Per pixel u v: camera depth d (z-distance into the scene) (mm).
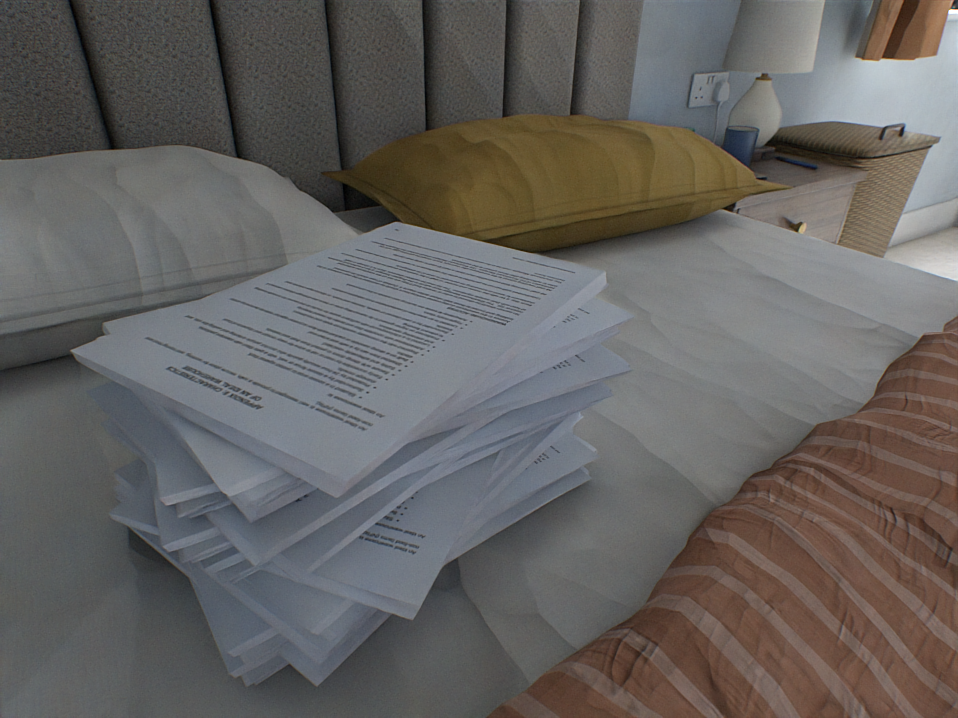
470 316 422
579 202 975
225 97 1072
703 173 1084
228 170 821
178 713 366
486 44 1268
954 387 525
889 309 863
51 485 527
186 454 348
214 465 302
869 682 306
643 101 1734
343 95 1168
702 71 1806
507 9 1286
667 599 337
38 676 385
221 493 327
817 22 1590
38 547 470
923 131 2611
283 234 750
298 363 363
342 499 339
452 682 383
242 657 363
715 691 292
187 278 704
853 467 473
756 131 1639
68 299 649
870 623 337
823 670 301
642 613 341
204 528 335
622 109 1529
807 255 1040
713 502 525
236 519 325
